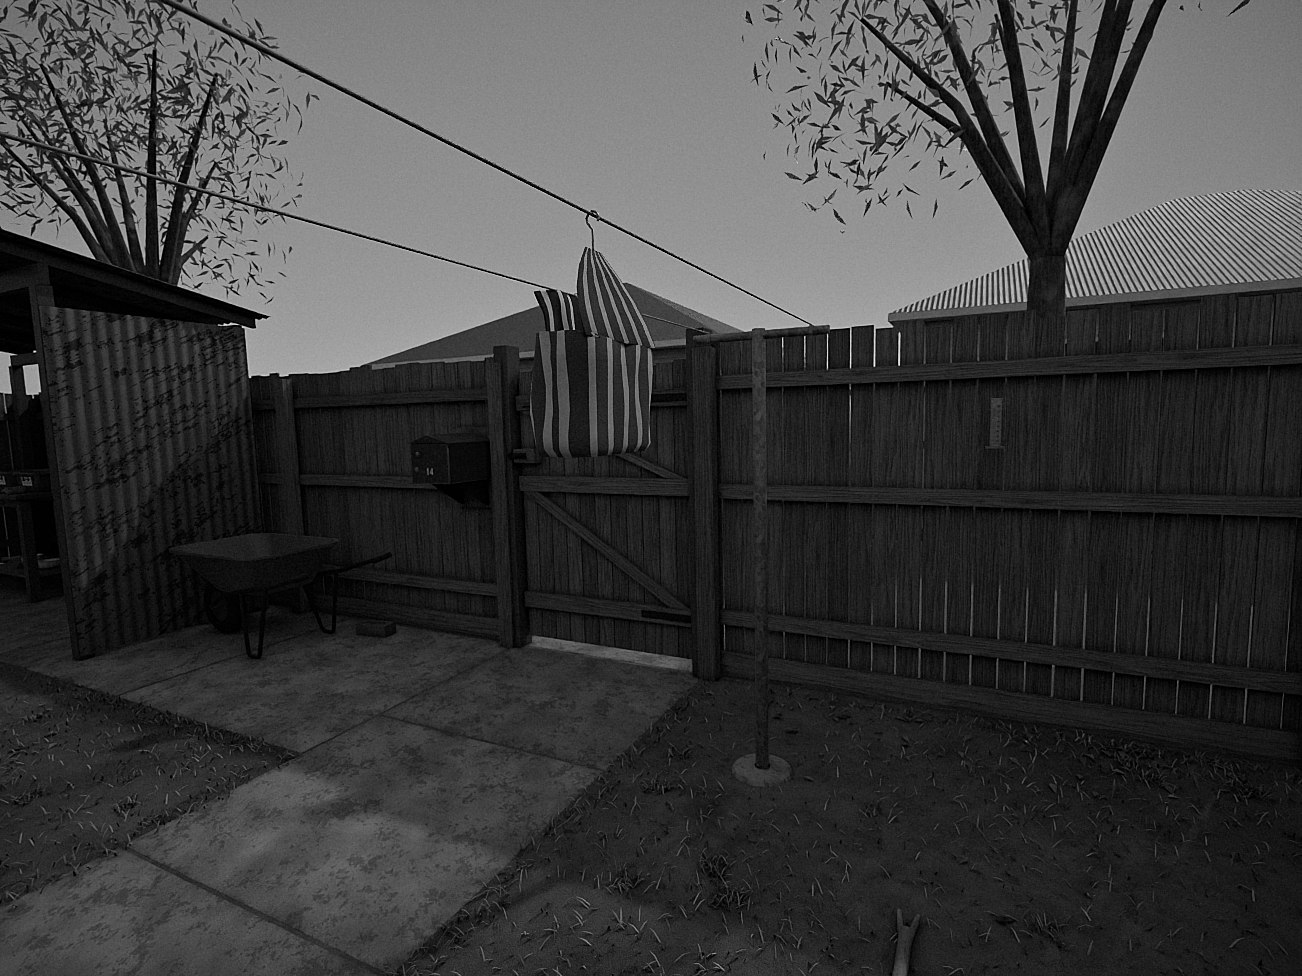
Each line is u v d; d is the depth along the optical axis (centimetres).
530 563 397.6
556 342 90.9
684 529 349.9
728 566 343.6
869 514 309.4
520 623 397.1
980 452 286.1
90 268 395.6
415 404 428.8
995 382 280.8
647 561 361.8
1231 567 252.1
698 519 335.1
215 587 437.8
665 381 346.0
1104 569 270.4
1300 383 238.1
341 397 451.9
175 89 788.8
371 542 460.3
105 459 403.3
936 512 296.4
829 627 318.6
